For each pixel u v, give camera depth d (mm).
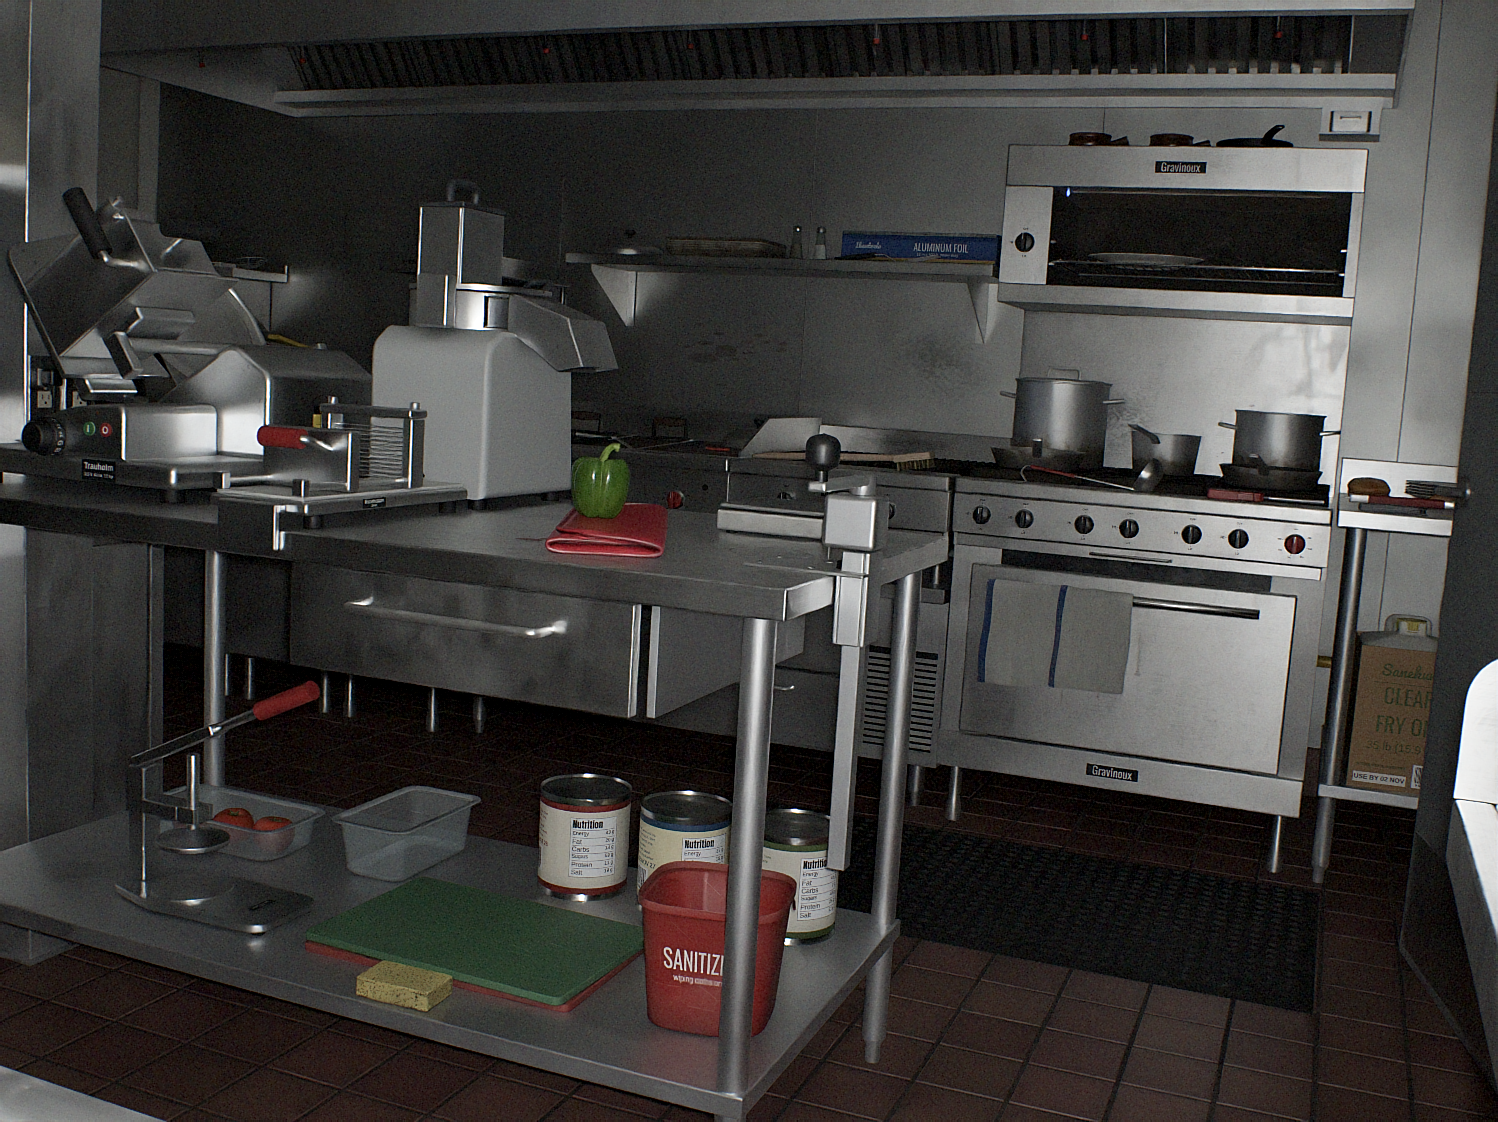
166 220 2177
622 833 2503
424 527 2105
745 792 1790
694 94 4743
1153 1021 2718
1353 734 3519
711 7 3628
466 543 1953
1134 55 4227
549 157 5085
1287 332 4082
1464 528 2916
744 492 3987
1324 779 3533
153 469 2194
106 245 2112
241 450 2388
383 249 5372
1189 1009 2780
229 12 4171
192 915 2261
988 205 4539
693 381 4964
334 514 2202
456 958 2142
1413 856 3072
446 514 2295
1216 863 3680
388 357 2407
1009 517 3725
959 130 4550
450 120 5217
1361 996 2880
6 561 2585
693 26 3666
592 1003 2080
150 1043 2387
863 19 3491
